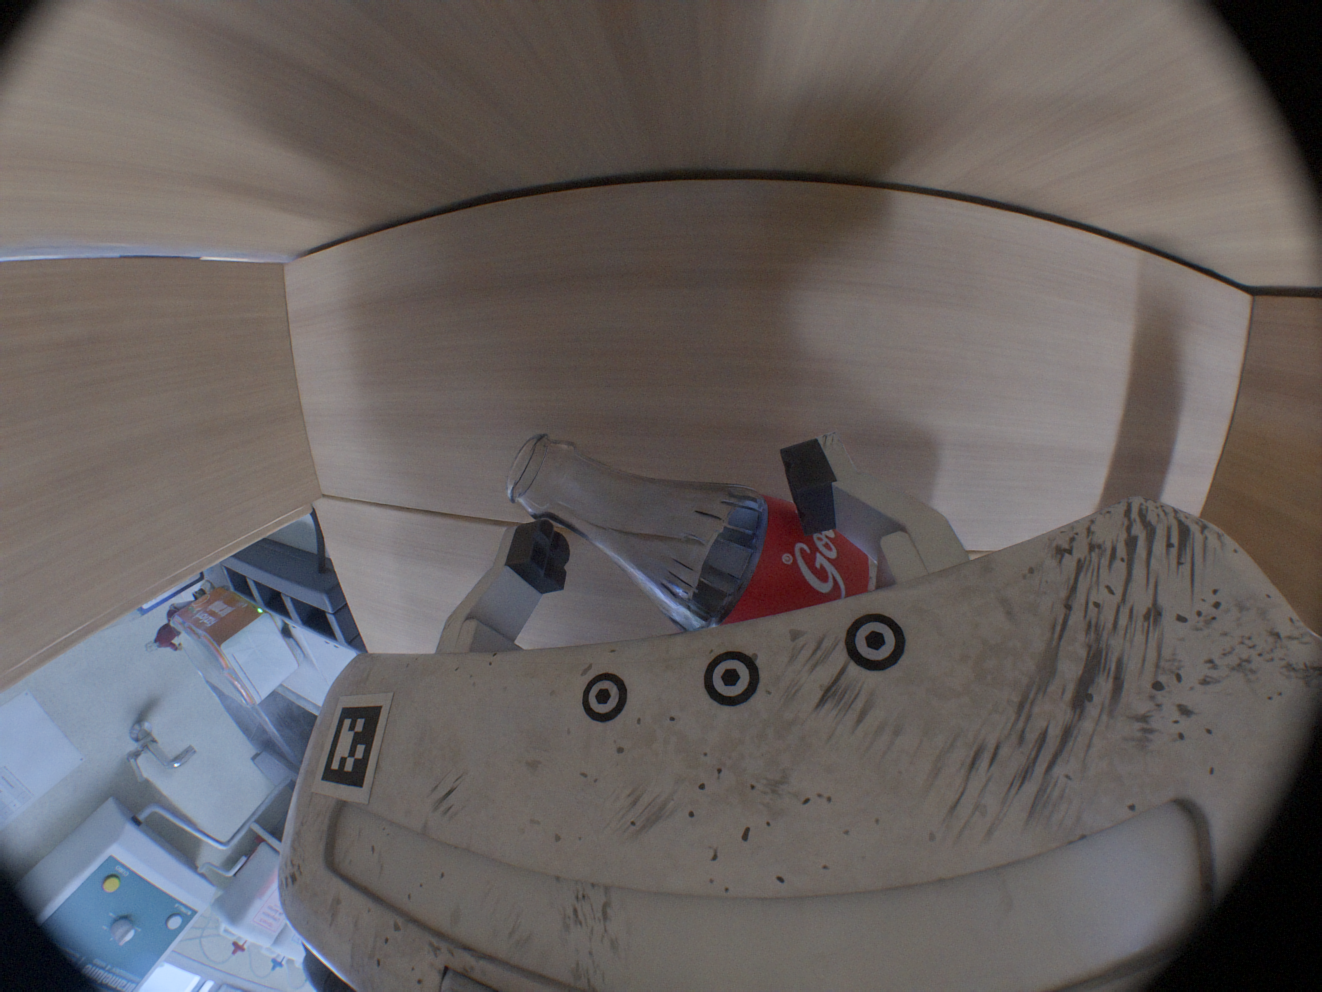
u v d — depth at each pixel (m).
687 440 0.157
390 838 0.050
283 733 0.741
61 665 0.308
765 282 0.131
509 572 0.106
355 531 0.222
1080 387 0.109
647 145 0.107
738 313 0.137
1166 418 0.096
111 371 0.092
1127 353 0.097
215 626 0.345
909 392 0.131
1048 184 0.077
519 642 0.217
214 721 0.617
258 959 0.436
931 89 0.057
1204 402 0.086
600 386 0.158
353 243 0.160
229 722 0.657
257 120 0.058
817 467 0.081
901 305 0.122
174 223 0.090
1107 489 0.116
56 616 0.067
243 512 0.163
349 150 0.086
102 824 0.257
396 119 0.077
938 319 0.119
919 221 0.110
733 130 0.094
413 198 0.135
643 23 0.052
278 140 0.069
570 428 0.166
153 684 0.491
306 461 0.206
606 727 0.052
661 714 0.050
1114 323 0.096
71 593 0.075
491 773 0.053
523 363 0.161
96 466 0.089
